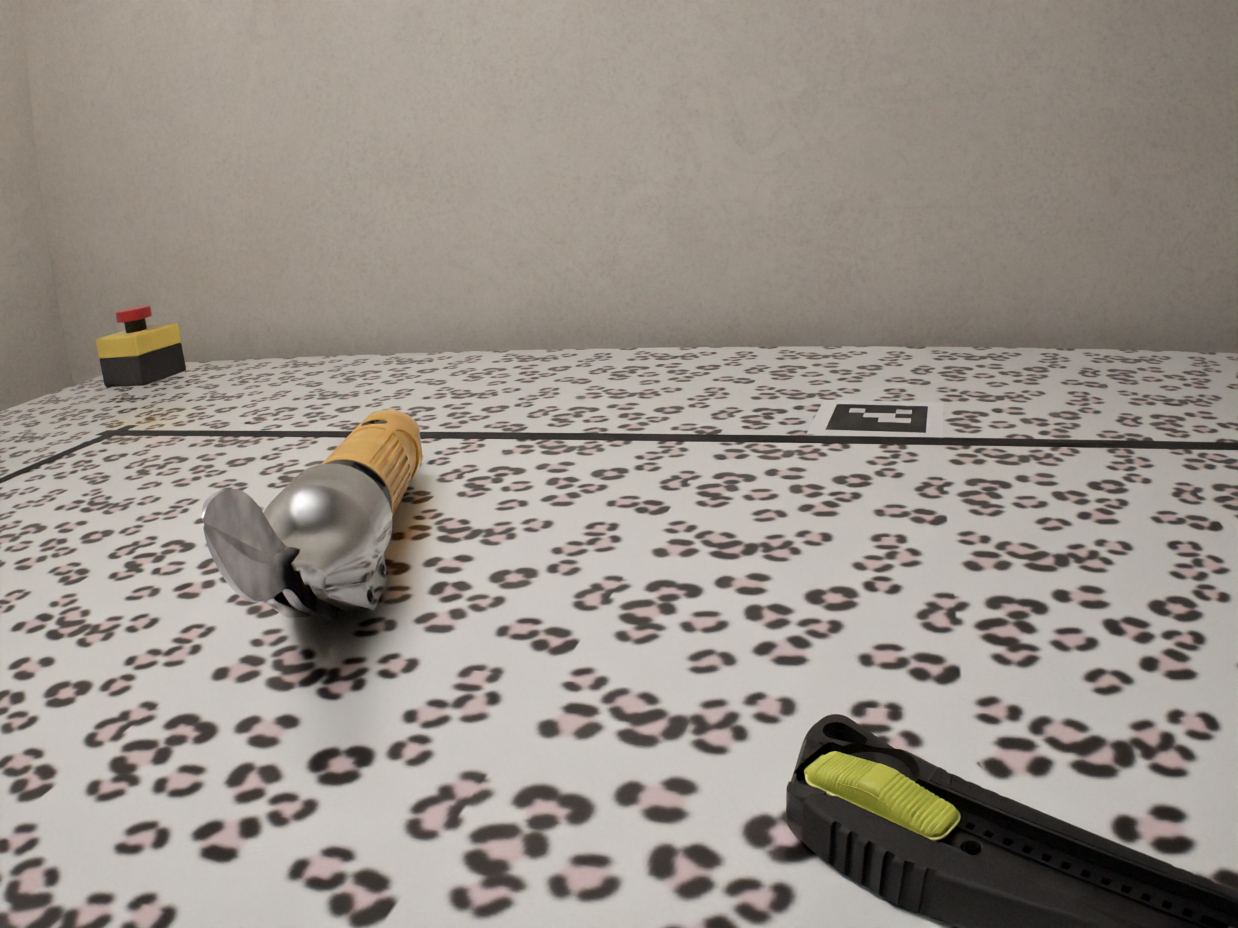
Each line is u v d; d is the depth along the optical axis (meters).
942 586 0.319
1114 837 0.184
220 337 1.002
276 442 0.590
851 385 0.618
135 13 0.898
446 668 0.292
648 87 0.771
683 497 0.431
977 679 0.258
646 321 0.844
